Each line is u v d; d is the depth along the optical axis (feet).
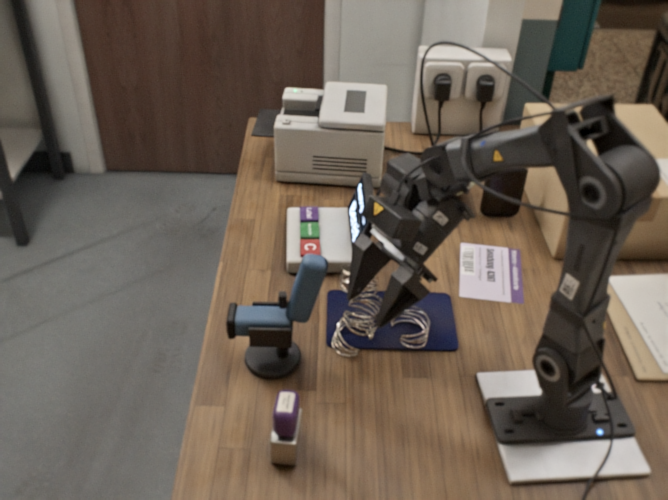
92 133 9.649
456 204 3.405
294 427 3.043
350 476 3.138
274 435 3.095
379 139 4.629
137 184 9.840
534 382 3.535
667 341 3.773
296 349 3.658
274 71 9.129
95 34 8.861
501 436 3.240
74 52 8.953
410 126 5.552
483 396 3.468
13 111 9.457
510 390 3.492
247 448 3.236
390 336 3.781
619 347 3.781
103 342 7.549
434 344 3.744
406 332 3.806
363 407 3.432
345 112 4.663
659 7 15.614
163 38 8.882
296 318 3.411
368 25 8.697
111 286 8.226
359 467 3.174
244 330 3.440
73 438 6.611
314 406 3.429
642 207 2.635
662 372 3.617
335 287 4.090
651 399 3.514
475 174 3.070
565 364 3.039
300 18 8.708
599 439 3.278
